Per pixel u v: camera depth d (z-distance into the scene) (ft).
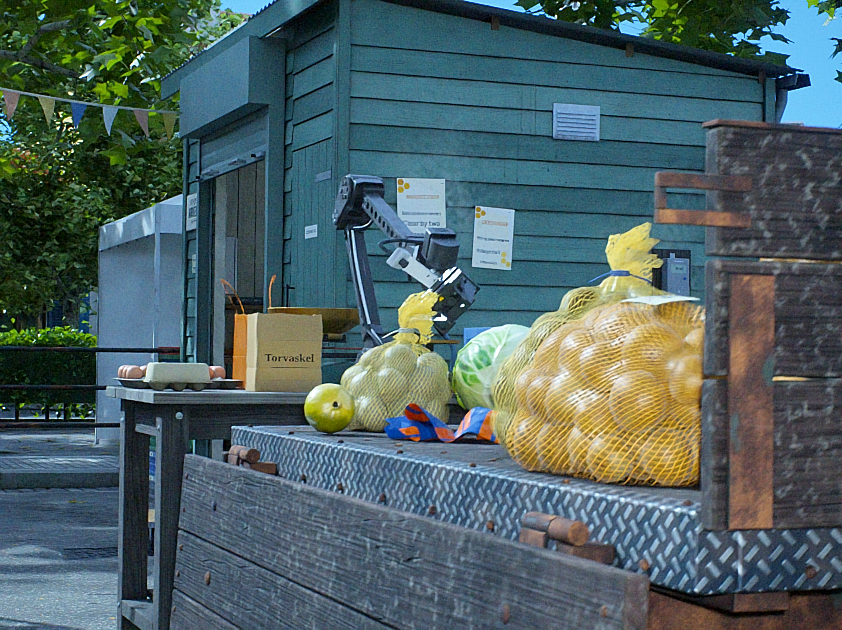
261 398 13.302
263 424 13.505
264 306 28.475
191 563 9.222
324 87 26.578
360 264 11.718
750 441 4.693
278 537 7.702
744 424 4.687
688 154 27.959
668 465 5.520
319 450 8.050
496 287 26.648
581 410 5.727
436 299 9.334
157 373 13.362
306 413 8.763
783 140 4.769
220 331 33.272
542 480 5.807
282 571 7.595
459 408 14.137
